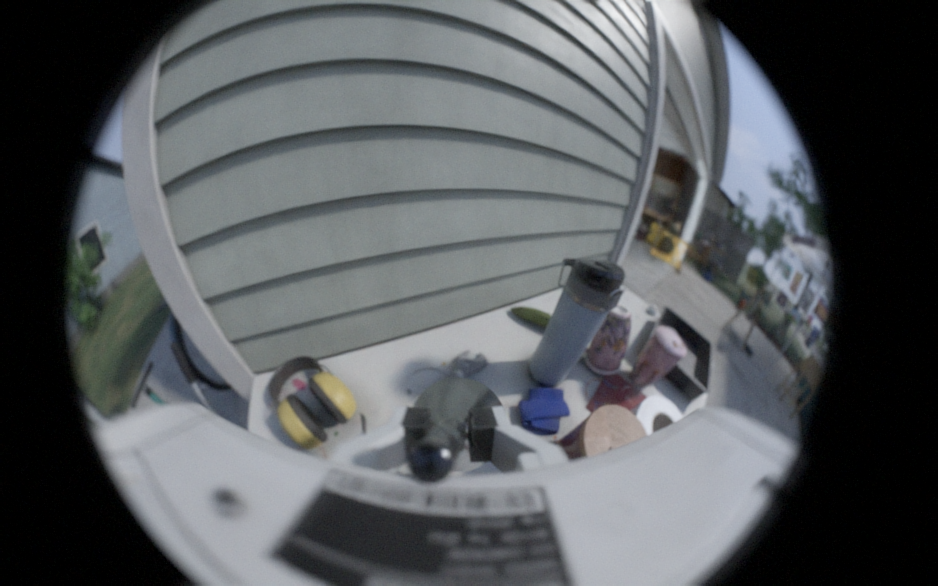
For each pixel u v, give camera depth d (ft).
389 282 1.452
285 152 0.744
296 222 0.970
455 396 0.374
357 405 1.082
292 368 1.147
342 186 0.970
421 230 1.337
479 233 1.539
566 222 1.917
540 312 1.653
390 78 0.742
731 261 10.650
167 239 0.510
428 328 1.919
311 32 0.396
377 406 1.094
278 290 1.109
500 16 0.604
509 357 1.434
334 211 1.046
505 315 1.790
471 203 1.396
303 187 0.876
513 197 1.516
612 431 0.618
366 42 0.551
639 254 10.778
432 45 0.672
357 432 0.953
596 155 1.578
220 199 0.659
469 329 1.639
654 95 1.296
